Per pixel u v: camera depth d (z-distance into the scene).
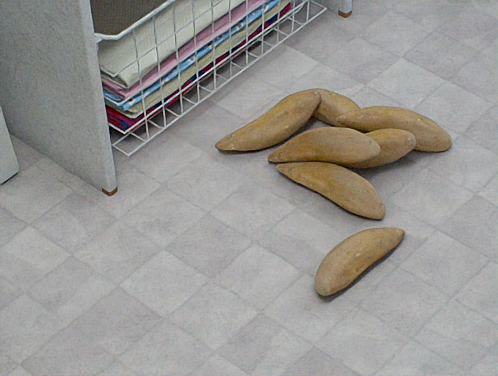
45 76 2.200
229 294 2.123
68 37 2.081
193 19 2.242
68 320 2.098
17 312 2.113
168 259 2.180
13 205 2.279
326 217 2.231
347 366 2.015
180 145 2.366
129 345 2.059
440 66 2.488
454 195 2.255
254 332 2.068
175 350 2.049
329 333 2.060
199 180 2.304
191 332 2.072
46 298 2.132
